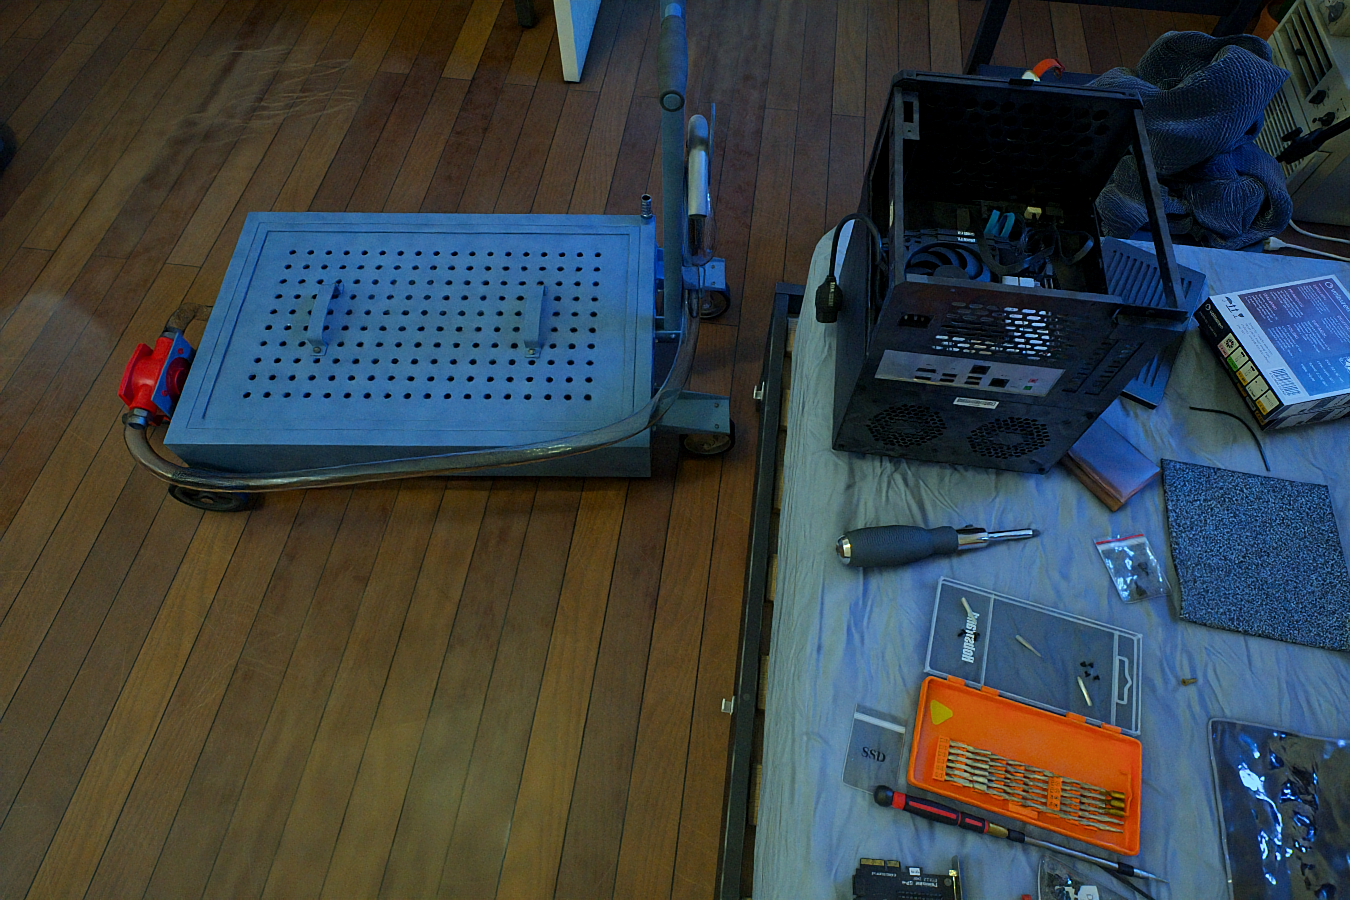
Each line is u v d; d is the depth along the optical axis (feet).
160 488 4.802
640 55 6.871
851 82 6.717
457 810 3.947
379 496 4.788
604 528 4.697
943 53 6.919
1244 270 3.352
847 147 6.324
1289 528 2.758
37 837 3.873
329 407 4.407
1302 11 5.778
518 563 4.586
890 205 2.272
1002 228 2.763
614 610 4.454
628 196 6.038
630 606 4.466
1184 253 3.397
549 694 4.226
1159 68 3.828
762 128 6.425
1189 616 2.591
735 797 2.995
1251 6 4.090
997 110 2.477
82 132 6.337
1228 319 2.948
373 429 4.324
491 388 4.477
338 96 6.575
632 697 4.222
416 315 4.727
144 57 6.803
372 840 3.879
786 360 4.175
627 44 6.944
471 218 5.092
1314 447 2.932
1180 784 2.362
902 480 2.851
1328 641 2.561
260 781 4.005
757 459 3.988
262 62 6.783
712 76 6.741
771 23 7.109
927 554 2.635
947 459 2.801
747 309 5.512
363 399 4.435
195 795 3.971
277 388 4.466
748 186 6.101
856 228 2.887
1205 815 2.321
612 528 4.698
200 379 4.470
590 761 4.064
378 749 4.084
